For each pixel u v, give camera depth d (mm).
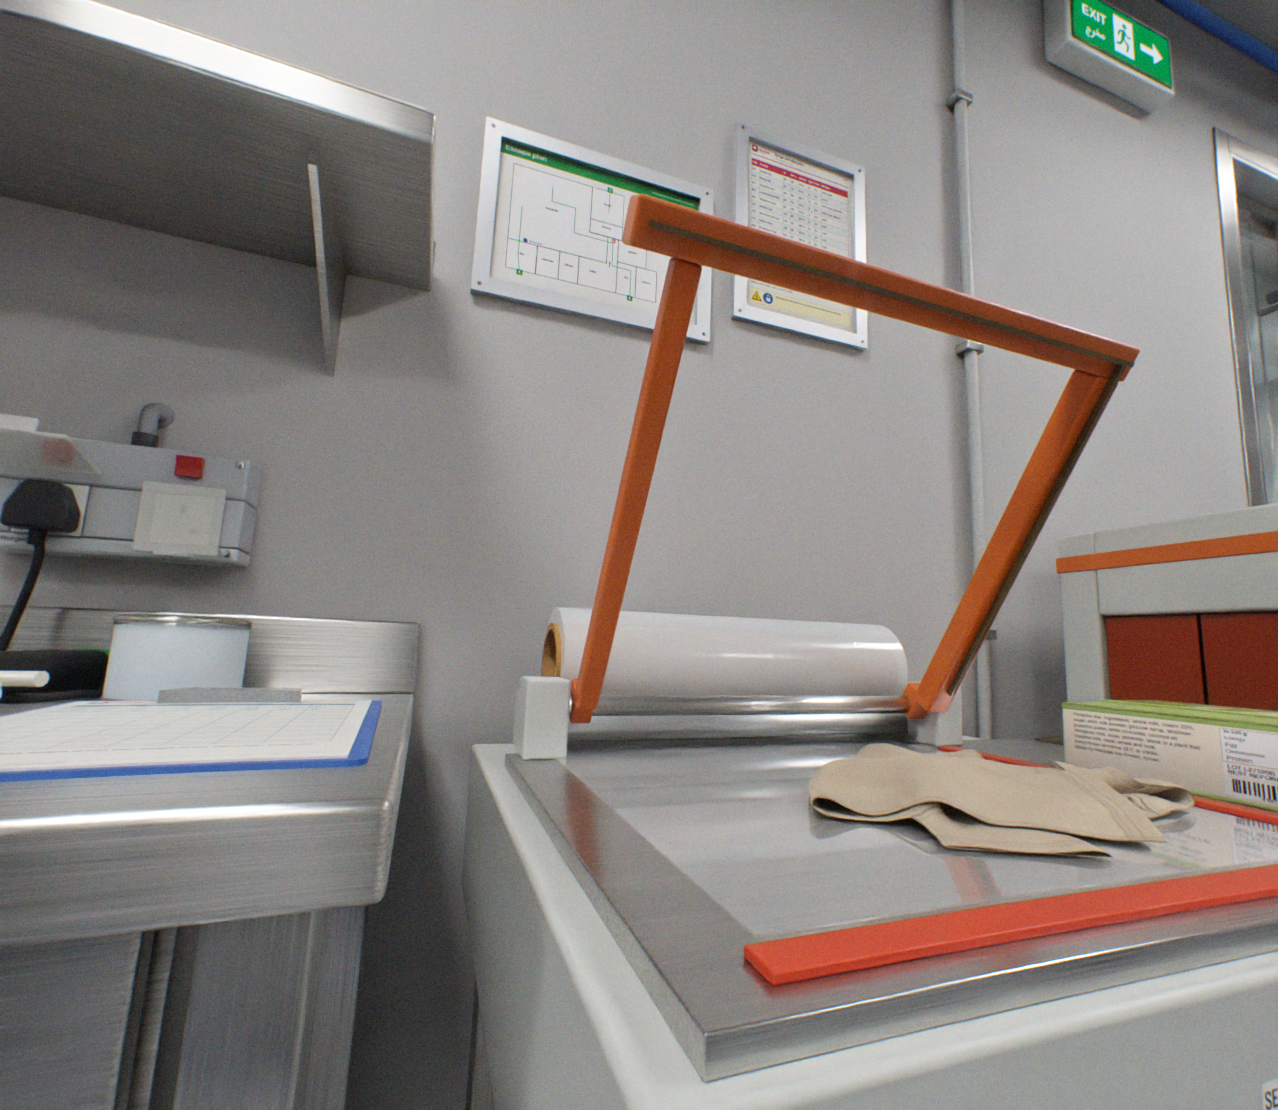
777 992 189
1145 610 884
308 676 664
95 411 647
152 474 617
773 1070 172
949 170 1171
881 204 1095
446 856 714
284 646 660
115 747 308
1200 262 1442
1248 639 779
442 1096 684
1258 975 240
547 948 262
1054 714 1093
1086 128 1345
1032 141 1272
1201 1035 222
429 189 605
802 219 1020
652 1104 158
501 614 771
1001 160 1229
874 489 1008
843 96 1094
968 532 1072
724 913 245
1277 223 1717
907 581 1009
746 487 921
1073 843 333
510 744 708
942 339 1108
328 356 712
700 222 400
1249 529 780
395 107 540
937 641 1017
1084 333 525
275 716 440
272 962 244
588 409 846
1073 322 1248
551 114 881
